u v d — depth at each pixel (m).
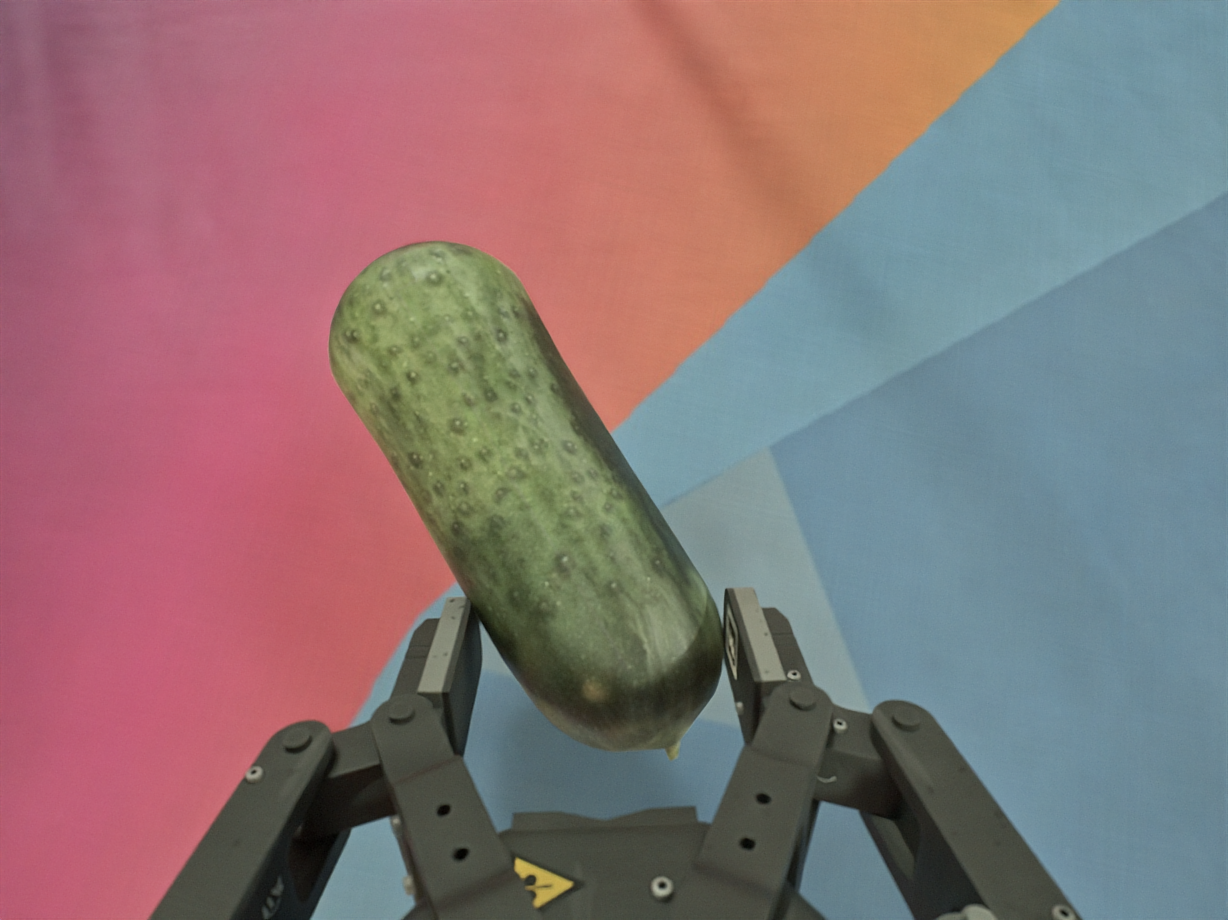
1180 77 0.400
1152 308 0.360
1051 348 0.349
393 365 0.173
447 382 0.170
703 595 0.180
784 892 0.110
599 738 0.167
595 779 0.281
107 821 0.262
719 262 0.344
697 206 0.350
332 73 0.350
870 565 0.313
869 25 0.389
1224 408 0.349
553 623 0.164
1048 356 0.347
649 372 0.326
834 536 0.315
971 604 0.313
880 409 0.332
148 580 0.284
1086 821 0.294
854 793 0.142
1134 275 0.364
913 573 0.314
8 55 0.336
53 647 0.275
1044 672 0.308
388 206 0.335
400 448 0.178
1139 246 0.369
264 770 0.132
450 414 0.170
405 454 0.177
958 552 0.318
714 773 0.285
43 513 0.287
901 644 0.305
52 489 0.289
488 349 0.174
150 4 0.350
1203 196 0.381
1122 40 0.403
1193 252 0.371
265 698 0.277
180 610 0.282
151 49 0.344
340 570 0.292
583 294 0.333
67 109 0.332
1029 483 0.330
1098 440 0.338
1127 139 0.386
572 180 0.347
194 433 0.300
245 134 0.337
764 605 0.304
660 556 0.174
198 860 0.115
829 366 0.335
